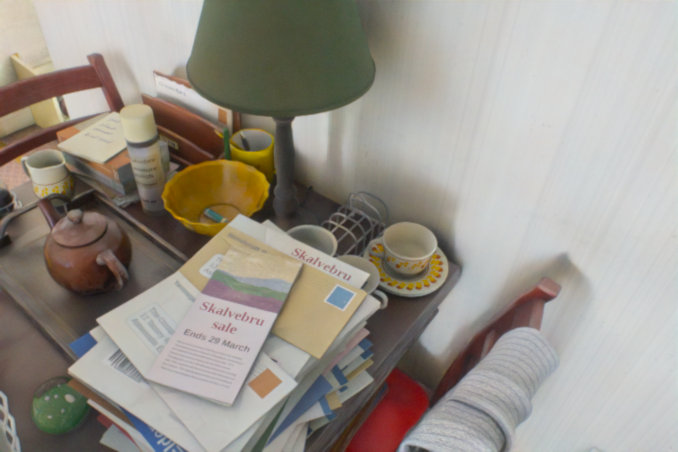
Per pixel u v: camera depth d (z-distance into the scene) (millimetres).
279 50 622
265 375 571
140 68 1241
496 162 789
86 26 1290
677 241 685
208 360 572
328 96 661
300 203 1018
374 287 787
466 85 753
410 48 777
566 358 907
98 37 1283
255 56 626
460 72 748
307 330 619
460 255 933
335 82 661
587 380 904
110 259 754
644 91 616
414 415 1004
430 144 846
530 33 661
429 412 841
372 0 773
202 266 682
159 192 940
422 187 904
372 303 660
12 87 1098
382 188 963
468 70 739
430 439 577
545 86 685
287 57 626
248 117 1091
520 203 801
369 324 814
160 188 937
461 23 709
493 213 842
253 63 629
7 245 886
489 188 821
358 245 941
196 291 648
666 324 757
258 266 676
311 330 619
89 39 1313
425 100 808
